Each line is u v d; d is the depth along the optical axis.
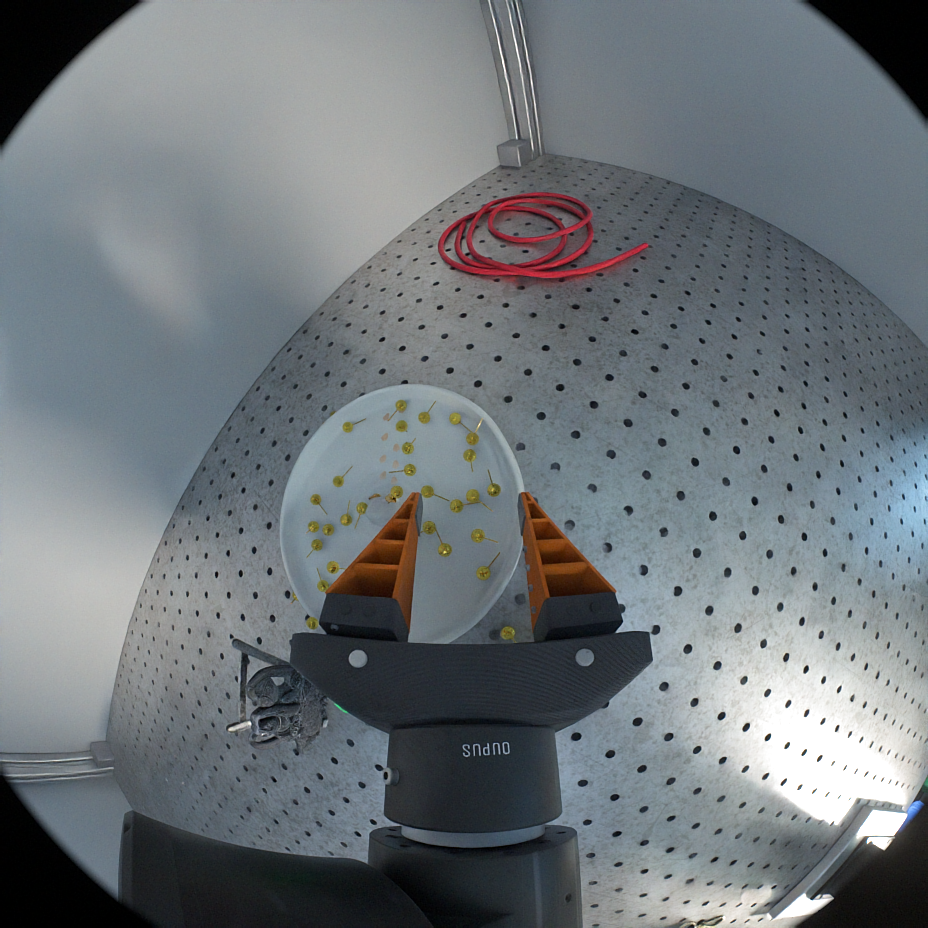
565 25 0.146
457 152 0.307
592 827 0.107
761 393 0.182
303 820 0.129
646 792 0.111
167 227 0.135
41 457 0.107
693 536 0.164
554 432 0.205
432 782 0.054
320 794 0.140
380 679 0.078
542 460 0.200
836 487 0.143
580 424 0.203
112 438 0.172
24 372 0.075
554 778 0.060
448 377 0.236
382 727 0.077
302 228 0.237
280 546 0.216
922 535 0.094
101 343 0.133
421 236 0.320
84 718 0.134
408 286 0.287
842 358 0.170
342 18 0.088
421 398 0.224
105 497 0.178
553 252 0.260
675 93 0.175
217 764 0.153
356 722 0.161
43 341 0.083
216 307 0.213
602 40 0.150
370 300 0.291
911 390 0.132
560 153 0.360
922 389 0.125
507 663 0.083
